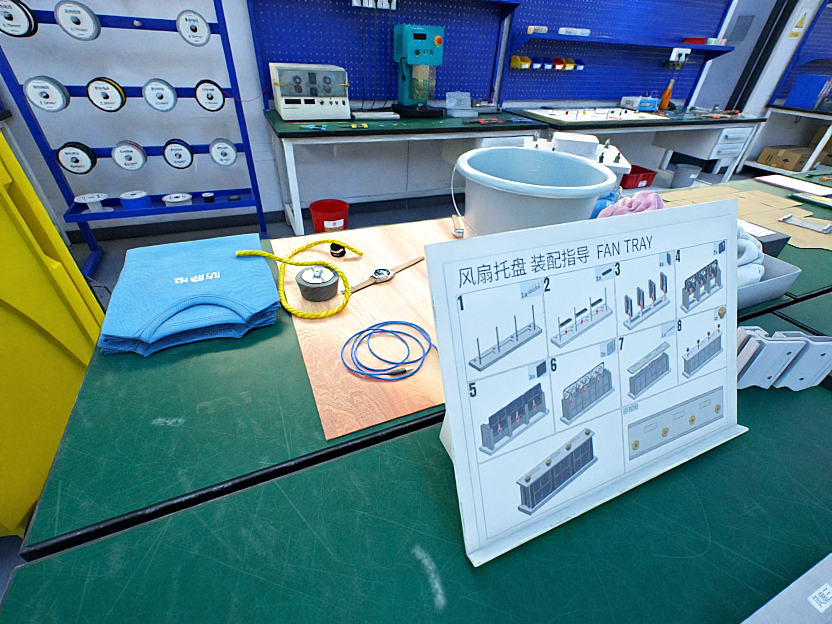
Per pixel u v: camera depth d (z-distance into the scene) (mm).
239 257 839
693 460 518
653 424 478
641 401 465
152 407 545
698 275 480
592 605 377
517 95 3167
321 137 2106
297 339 680
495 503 396
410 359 649
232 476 467
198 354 637
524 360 390
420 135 2324
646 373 463
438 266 343
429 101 2950
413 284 849
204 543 405
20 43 1969
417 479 475
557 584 390
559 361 408
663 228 447
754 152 4985
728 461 520
